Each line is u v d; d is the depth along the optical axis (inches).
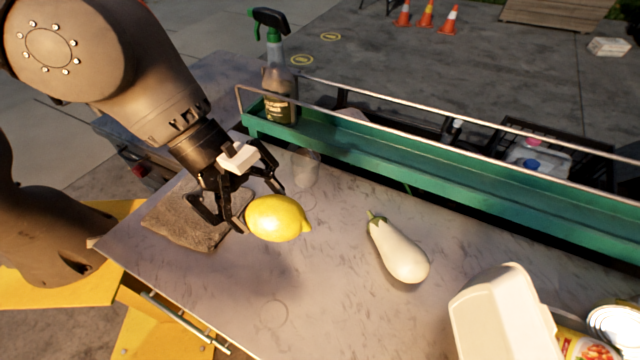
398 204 26.18
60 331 51.13
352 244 23.53
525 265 22.08
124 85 10.84
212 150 13.82
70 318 52.58
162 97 12.00
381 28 140.52
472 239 23.66
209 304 20.52
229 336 19.11
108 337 50.35
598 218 23.20
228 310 20.22
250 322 19.67
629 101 95.61
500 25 140.52
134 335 50.06
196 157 13.69
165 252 23.33
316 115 32.00
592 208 23.87
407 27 140.81
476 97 98.74
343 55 121.73
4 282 27.98
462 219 24.98
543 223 22.04
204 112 13.47
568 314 18.12
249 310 20.20
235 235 24.29
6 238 22.23
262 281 21.58
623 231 22.37
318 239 23.90
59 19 8.97
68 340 50.14
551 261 22.26
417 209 25.77
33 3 8.72
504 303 12.20
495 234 23.93
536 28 137.34
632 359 15.42
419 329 19.20
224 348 27.32
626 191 45.08
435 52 122.16
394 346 18.55
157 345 48.96
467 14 151.12
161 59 11.82
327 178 28.48
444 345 18.55
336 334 19.08
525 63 114.34
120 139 36.67
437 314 19.81
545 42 126.88
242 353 48.36
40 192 24.13
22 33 8.88
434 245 23.35
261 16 23.48
